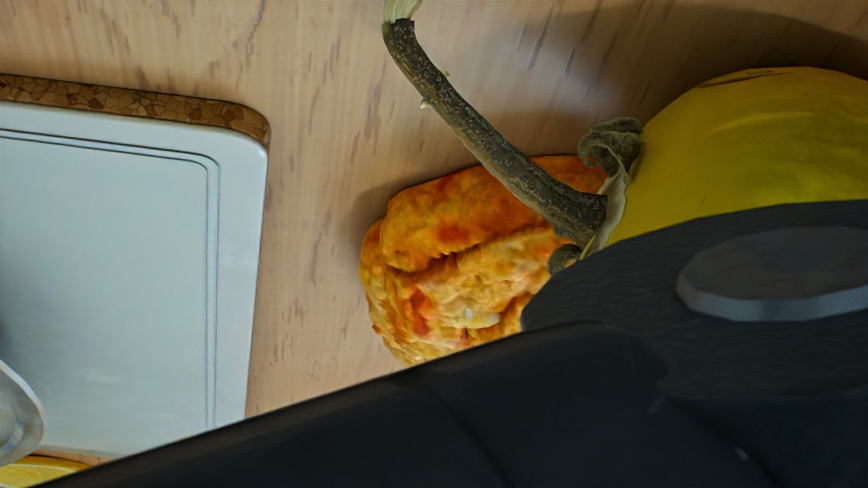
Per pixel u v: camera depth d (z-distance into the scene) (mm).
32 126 215
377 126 220
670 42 191
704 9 183
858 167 163
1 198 239
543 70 201
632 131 186
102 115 211
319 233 259
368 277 248
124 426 368
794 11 182
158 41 200
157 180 228
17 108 210
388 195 242
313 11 191
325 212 250
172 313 285
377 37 196
